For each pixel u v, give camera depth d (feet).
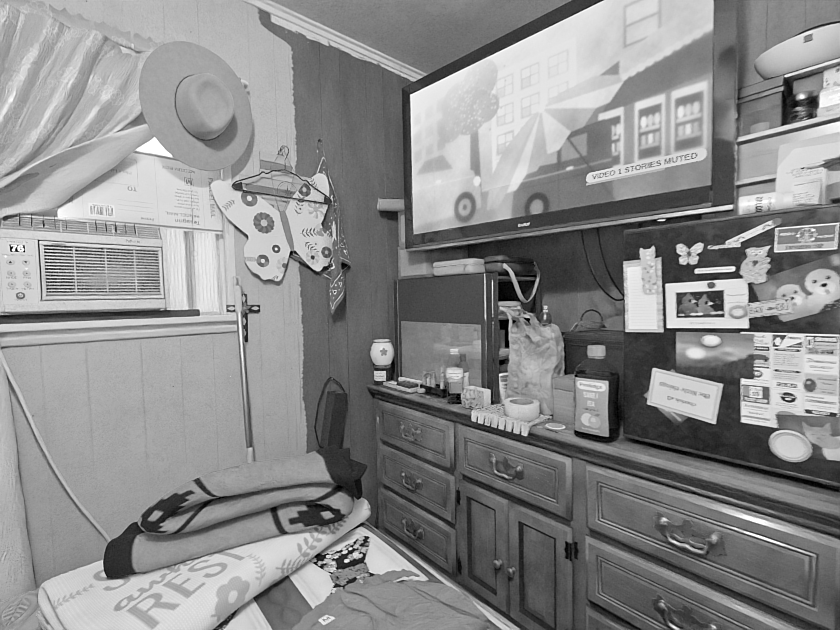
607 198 3.933
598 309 5.323
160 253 4.291
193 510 2.855
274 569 2.619
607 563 3.586
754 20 4.006
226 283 5.052
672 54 3.518
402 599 2.235
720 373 3.014
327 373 5.936
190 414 4.767
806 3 3.726
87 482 4.159
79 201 4.071
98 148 3.873
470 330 6.193
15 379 3.796
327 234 5.738
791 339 2.709
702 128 3.402
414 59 6.529
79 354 4.095
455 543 5.071
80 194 4.081
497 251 6.520
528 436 4.164
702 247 3.052
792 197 2.893
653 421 3.382
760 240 2.807
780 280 2.737
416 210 5.612
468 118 4.962
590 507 3.668
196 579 2.450
